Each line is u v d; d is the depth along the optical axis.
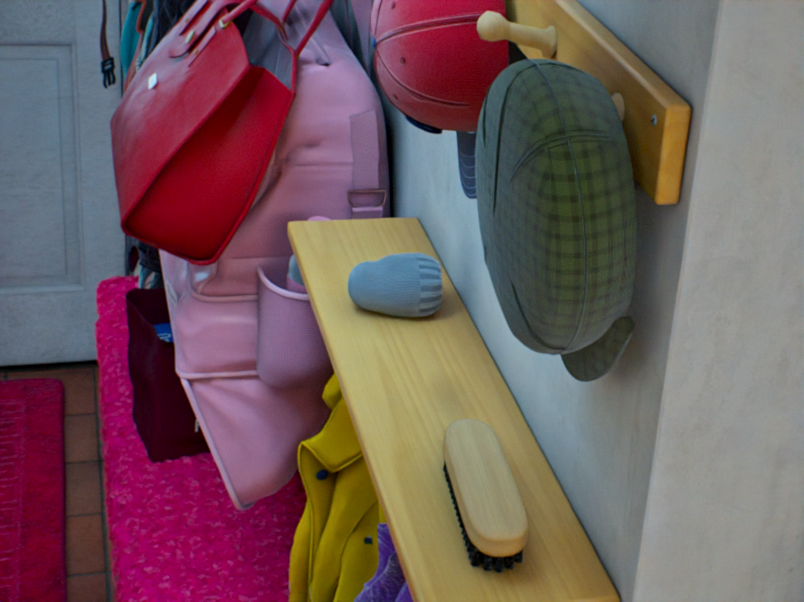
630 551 1.104
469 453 1.208
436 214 1.640
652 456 1.055
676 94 0.975
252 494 1.930
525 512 1.146
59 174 3.433
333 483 1.750
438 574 1.127
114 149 1.766
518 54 1.322
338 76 1.721
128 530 2.267
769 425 1.070
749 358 1.039
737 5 0.919
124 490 2.357
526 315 1.031
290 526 2.311
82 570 2.949
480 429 1.243
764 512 1.104
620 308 1.023
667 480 1.063
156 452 2.429
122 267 3.570
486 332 1.463
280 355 1.757
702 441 1.058
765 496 1.098
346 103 1.738
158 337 2.342
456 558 1.147
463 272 1.539
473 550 1.136
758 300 1.020
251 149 1.628
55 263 3.521
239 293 1.791
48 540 3.011
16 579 2.894
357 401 1.341
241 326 1.794
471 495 1.155
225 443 1.880
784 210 0.995
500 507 1.144
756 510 1.101
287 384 1.783
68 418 3.435
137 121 1.683
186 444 2.449
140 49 2.647
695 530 1.092
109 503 2.345
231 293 1.788
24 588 2.871
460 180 1.399
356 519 1.755
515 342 1.368
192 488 2.374
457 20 1.239
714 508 1.088
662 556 1.093
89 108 3.383
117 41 3.338
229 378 1.841
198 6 1.763
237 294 1.791
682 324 1.009
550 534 1.187
